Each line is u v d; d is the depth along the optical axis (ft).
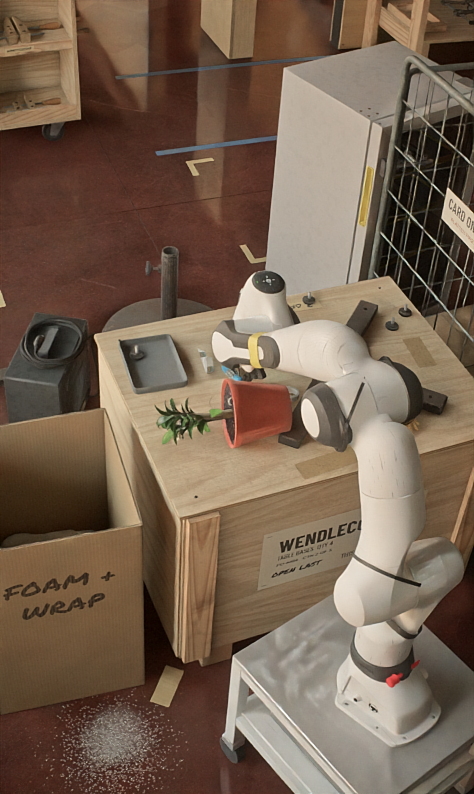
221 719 8.032
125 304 11.880
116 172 14.054
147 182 13.901
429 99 10.049
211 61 16.923
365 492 5.750
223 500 7.108
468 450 7.814
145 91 15.950
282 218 11.381
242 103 15.824
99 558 6.997
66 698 8.020
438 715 6.587
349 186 10.234
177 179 14.003
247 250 12.831
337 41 17.573
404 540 5.754
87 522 8.477
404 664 6.374
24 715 7.935
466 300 12.355
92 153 14.409
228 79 16.439
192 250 12.763
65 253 12.563
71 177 13.895
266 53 17.302
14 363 9.522
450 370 8.282
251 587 7.884
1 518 8.138
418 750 6.420
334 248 10.818
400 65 10.612
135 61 16.766
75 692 8.000
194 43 17.443
